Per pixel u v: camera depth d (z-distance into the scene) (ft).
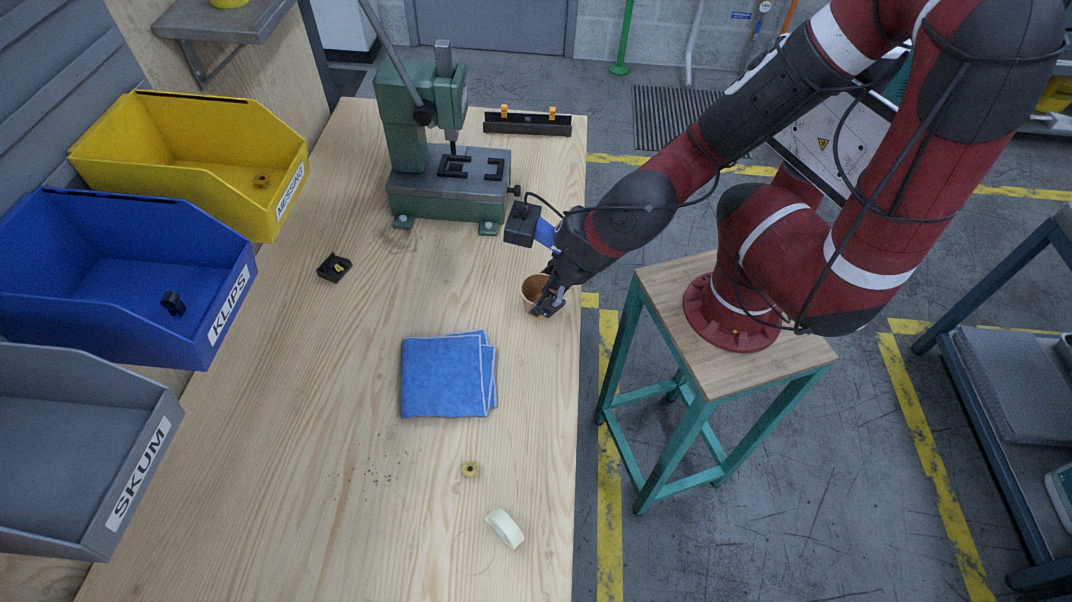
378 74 3.134
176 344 1.884
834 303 2.375
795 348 3.665
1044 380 5.813
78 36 2.172
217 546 2.456
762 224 2.680
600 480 5.655
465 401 2.887
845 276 2.234
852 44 1.989
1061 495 5.068
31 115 1.978
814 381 3.864
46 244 2.064
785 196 2.733
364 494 2.625
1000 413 5.604
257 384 2.962
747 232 2.731
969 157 1.670
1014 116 1.557
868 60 2.035
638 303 4.244
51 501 1.712
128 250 2.274
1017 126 1.593
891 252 2.023
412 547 2.488
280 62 3.777
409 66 3.200
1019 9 1.399
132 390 1.793
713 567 5.182
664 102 10.002
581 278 2.861
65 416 1.886
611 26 10.327
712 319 3.673
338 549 2.470
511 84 10.200
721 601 5.006
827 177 2.637
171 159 2.704
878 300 2.277
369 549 2.475
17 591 2.124
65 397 1.883
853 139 2.444
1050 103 9.474
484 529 2.549
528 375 3.065
